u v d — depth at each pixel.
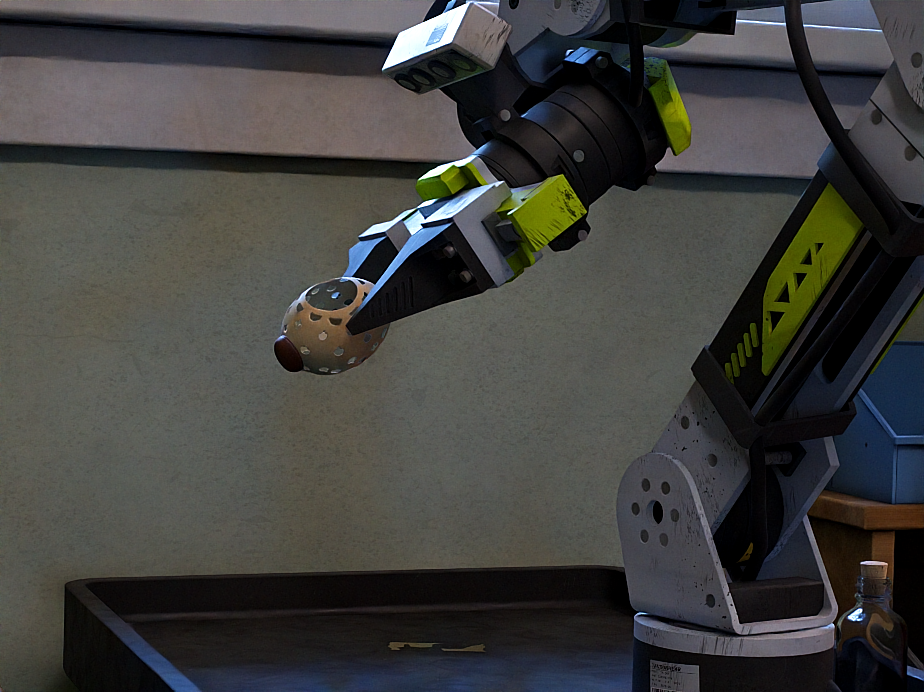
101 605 1.393
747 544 0.988
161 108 1.564
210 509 1.611
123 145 1.556
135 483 1.590
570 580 1.623
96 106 1.548
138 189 1.581
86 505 1.578
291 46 1.596
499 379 1.686
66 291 1.566
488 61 0.996
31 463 1.563
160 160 1.586
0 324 1.551
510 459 1.692
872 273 0.870
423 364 1.664
